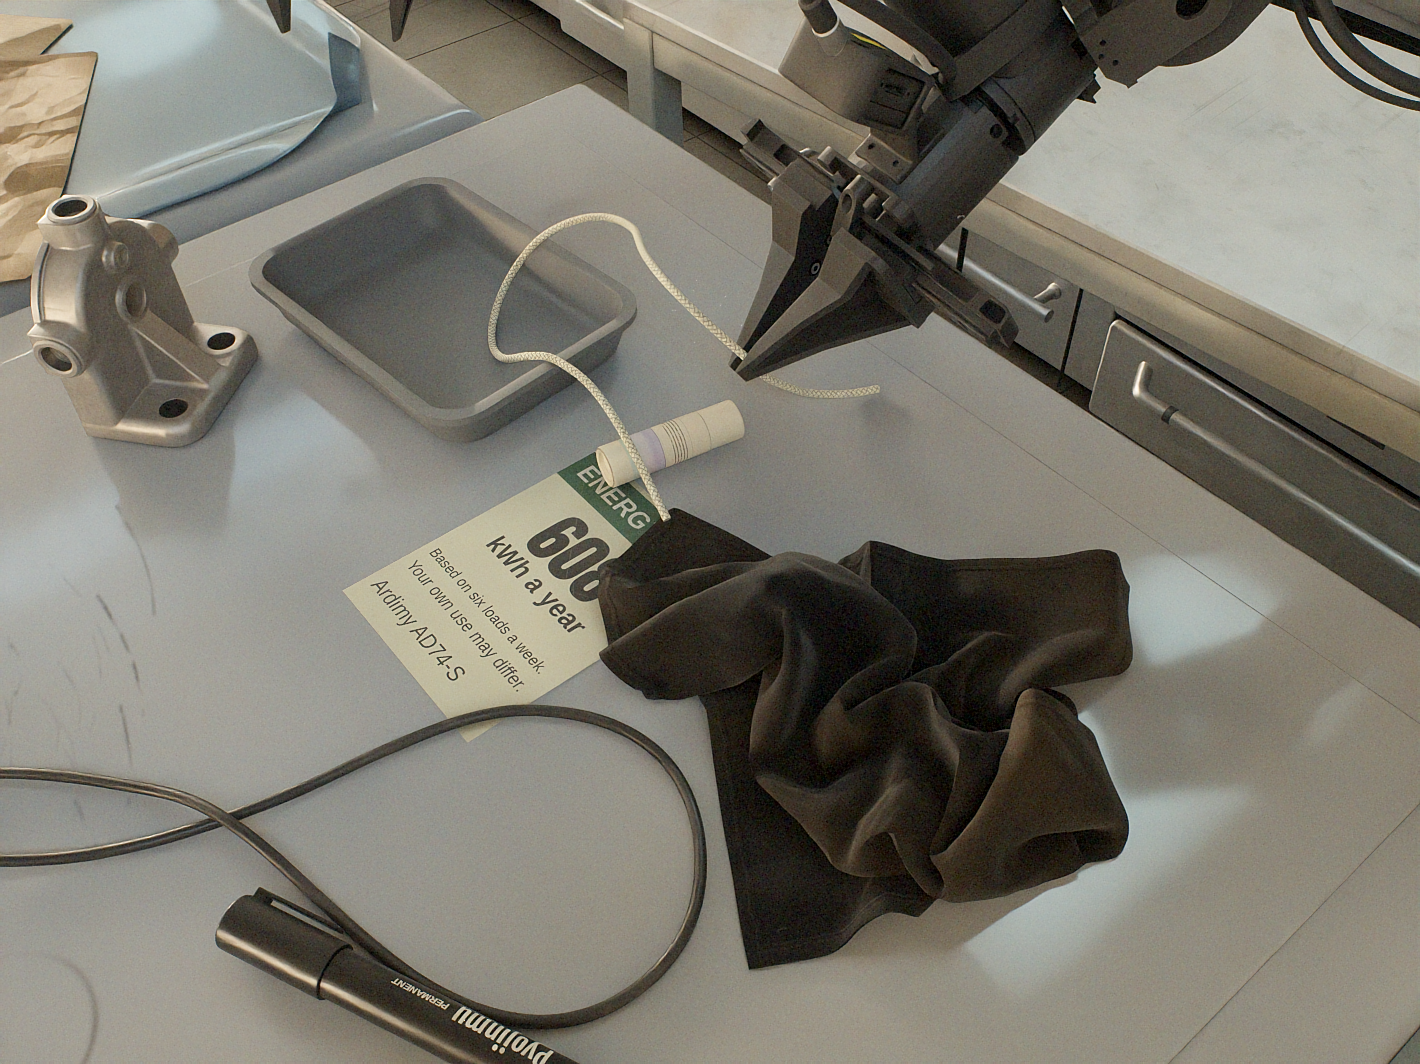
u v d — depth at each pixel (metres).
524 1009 0.435
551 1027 0.428
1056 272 0.755
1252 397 1.983
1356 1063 0.422
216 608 0.554
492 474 0.606
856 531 0.579
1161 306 0.713
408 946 0.451
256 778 0.497
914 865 0.444
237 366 0.646
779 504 0.591
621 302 0.646
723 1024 0.431
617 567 0.557
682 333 0.674
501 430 0.626
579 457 0.613
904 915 0.456
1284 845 0.472
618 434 0.623
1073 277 0.748
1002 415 0.631
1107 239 0.714
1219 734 0.505
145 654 0.538
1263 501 1.807
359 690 0.524
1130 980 0.439
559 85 2.802
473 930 0.454
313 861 0.473
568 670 0.529
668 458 0.595
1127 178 0.747
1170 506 0.589
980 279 2.011
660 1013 0.434
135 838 0.480
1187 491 0.595
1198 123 0.785
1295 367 0.672
